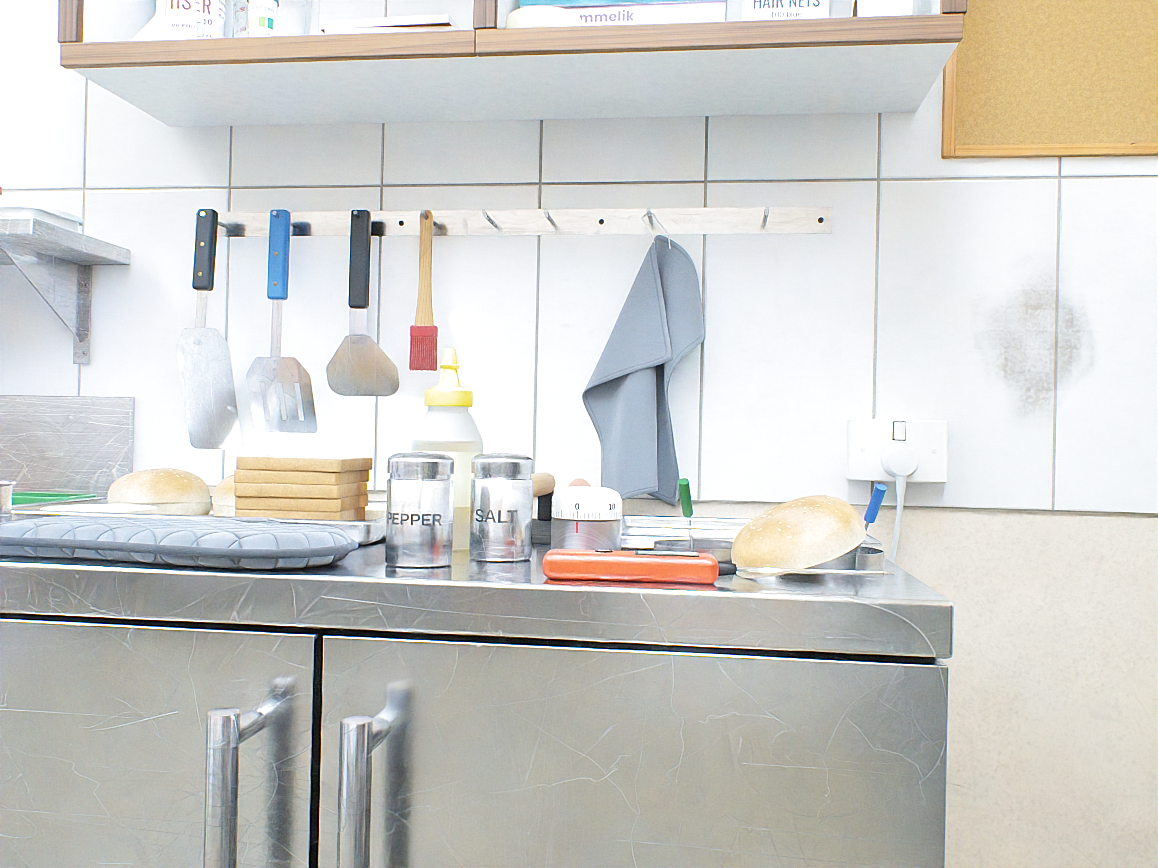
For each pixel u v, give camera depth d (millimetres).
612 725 723
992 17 1267
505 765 733
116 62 1167
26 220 1212
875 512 796
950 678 1278
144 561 790
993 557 1272
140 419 1420
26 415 1426
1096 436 1251
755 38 1070
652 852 719
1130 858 1248
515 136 1352
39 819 782
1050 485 1258
